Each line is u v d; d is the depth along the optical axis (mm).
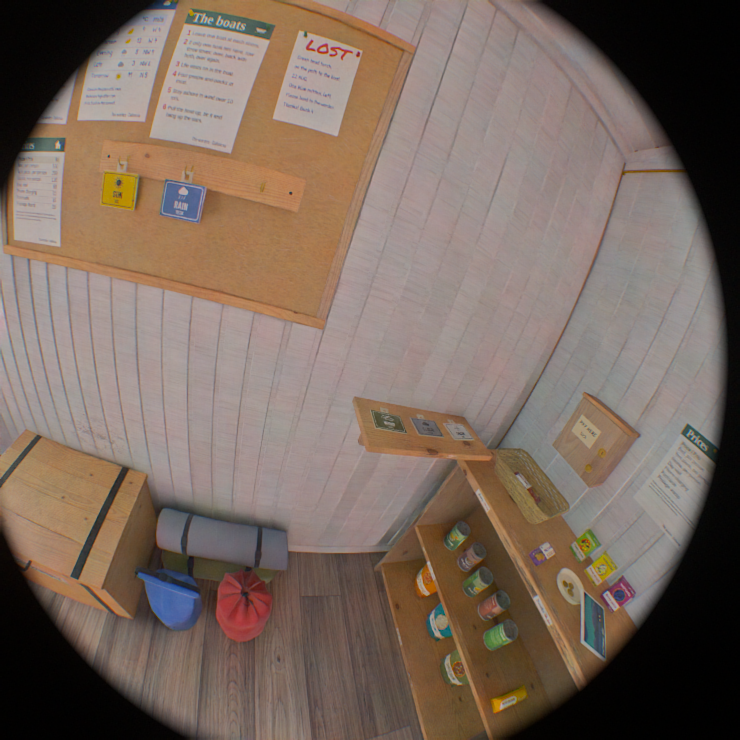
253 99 402
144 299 551
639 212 532
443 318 735
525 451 849
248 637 681
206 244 523
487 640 594
